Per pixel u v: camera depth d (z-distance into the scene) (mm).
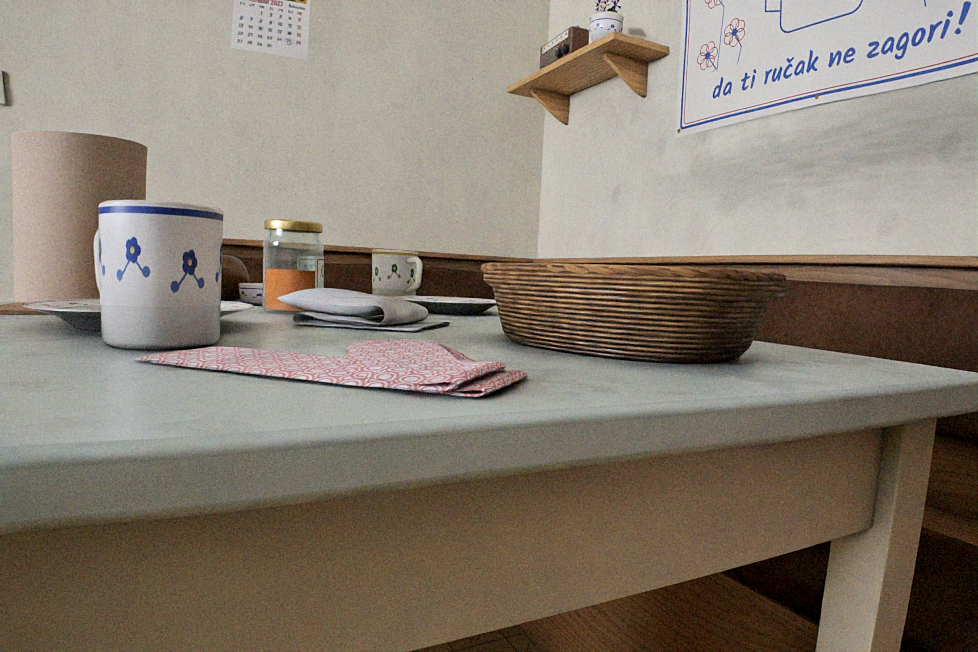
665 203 1603
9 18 1421
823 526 449
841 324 1118
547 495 330
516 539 323
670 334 434
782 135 1289
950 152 984
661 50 1568
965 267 931
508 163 2084
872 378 421
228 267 934
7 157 1440
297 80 1746
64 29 1465
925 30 1005
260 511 261
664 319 431
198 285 409
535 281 476
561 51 1763
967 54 951
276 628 269
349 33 1798
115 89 1533
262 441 214
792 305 1210
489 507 314
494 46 2015
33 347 383
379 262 1062
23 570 221
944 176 995
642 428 290
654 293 423
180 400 258
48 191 691
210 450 205
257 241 1694
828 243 1200
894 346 1027
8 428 198
